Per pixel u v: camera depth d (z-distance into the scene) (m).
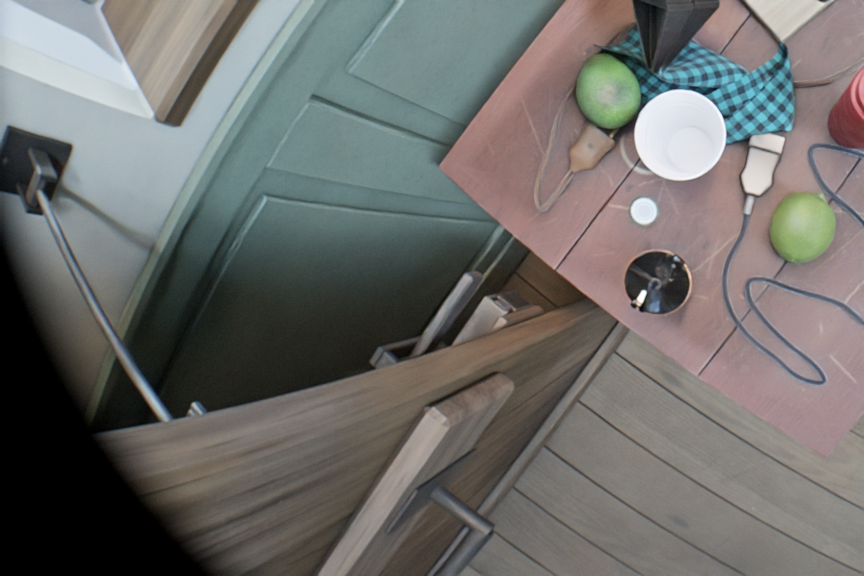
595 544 1.187
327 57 0.503
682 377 1.320
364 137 0.618
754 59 0.747
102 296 0.320
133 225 0.341
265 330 0.601
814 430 0.627
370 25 0.559
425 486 0.359
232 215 0.468
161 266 0.376
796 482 1.245
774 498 1.233
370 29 0.562
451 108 0.768
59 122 0.250
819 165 0.713
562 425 1.280
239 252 0.504
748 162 0.696
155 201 0.359
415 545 0.614
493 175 0.707
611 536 1.195
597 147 0.699
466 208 1.006
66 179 0.265
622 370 1.323
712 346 0.656
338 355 0.818
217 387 0.541
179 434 0.143
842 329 0.661
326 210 0.622
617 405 1.298
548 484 1.232
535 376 0.666
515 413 0.697
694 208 0.700
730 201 0.702
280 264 0.581
